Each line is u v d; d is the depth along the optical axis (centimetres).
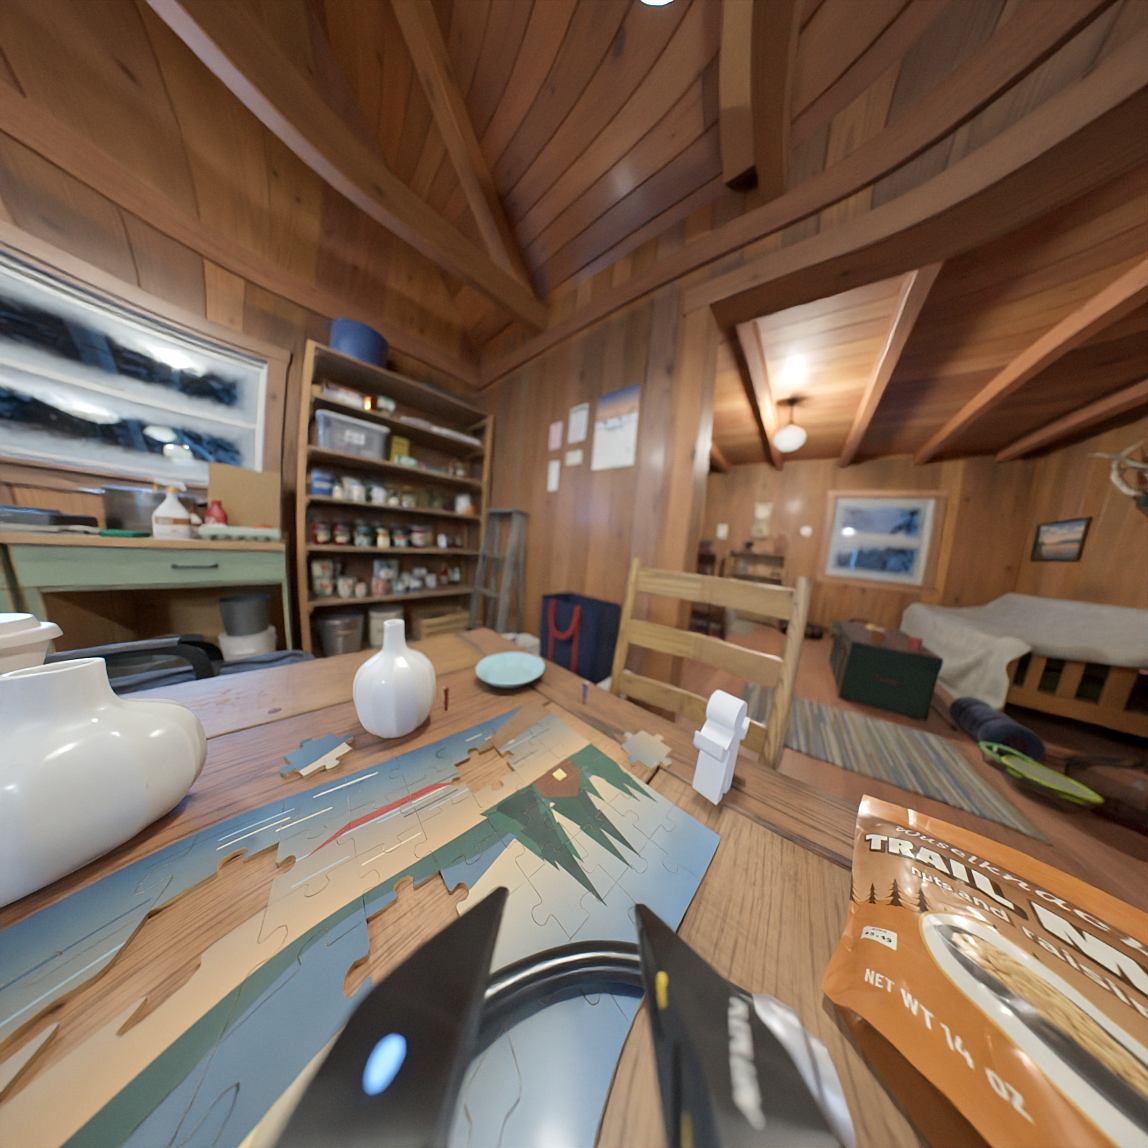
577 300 159.1
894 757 123.5
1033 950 11.6
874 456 325.0
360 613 175.9
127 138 100.1
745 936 14.4
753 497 422.6
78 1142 9.0
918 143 66.0
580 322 154.6
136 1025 10.2
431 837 18.6
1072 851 80.0
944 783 105.4
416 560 221.2
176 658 99.3
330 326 153.3
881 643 177.1
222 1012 10.2
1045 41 57.0
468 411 205.4
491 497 225.7
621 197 118.6
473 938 6.4
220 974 10.9
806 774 114.6
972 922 12.3
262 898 13.4
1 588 73.4
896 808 21.3
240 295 121.0
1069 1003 10.4
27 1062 10.1
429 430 180.1
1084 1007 10.4
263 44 73.9
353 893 14.1
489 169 133.5
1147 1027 10.5
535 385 186.2
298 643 164.9
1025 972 10.9
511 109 112.7
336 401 137.9
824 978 12.0
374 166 93.2
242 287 121.0
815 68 75.3
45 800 12.4
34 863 12.6
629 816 22.4
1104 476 184.3
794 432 226.5
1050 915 12.9
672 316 120.6
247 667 47.5
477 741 29.7
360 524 186.8
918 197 66.4
